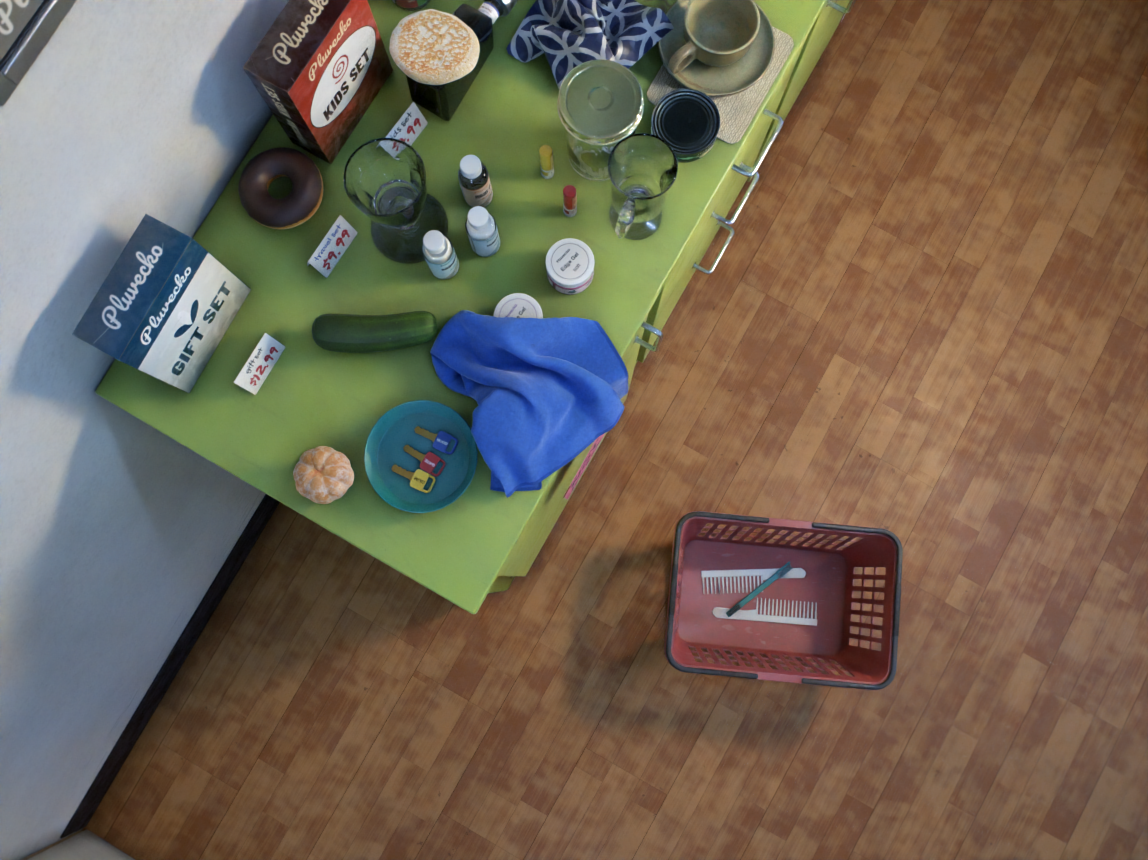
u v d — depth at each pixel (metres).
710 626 2.045
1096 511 2.080
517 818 1.995
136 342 1.032
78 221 1.016
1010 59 2.226
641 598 2.057
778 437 2.104
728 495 2.087
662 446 2.102
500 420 1.138
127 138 1.020
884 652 1.835
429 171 1.244
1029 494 2.086
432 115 1.255
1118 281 2.152
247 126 1.222
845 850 1.985
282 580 2.063
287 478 1.190
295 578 2.064
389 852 1.986
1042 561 2.066
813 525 1.840
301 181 1.202
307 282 1.224
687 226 1.233
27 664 1.411
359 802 2.000
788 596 2.053
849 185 2.184
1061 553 2.068
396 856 1.985
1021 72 2.222
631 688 2.031
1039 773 2.005
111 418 1.282
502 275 1.225
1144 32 2.236
